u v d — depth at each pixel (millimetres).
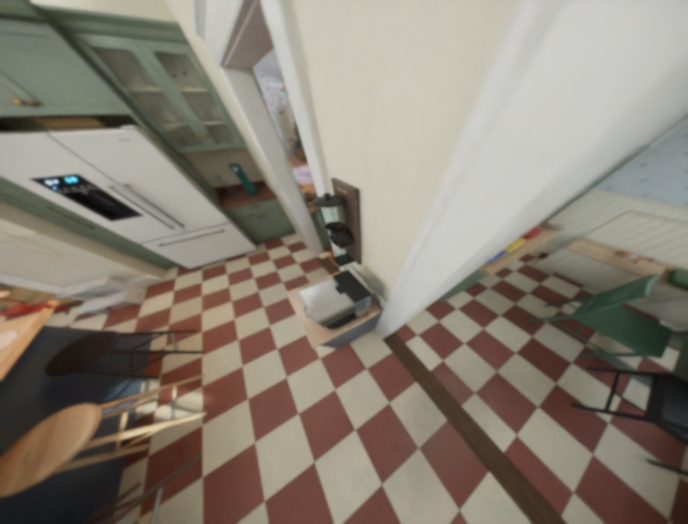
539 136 134
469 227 227
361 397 1220
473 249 240
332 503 891
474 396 1212
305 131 463
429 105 200
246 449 1041
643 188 1525
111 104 1175
